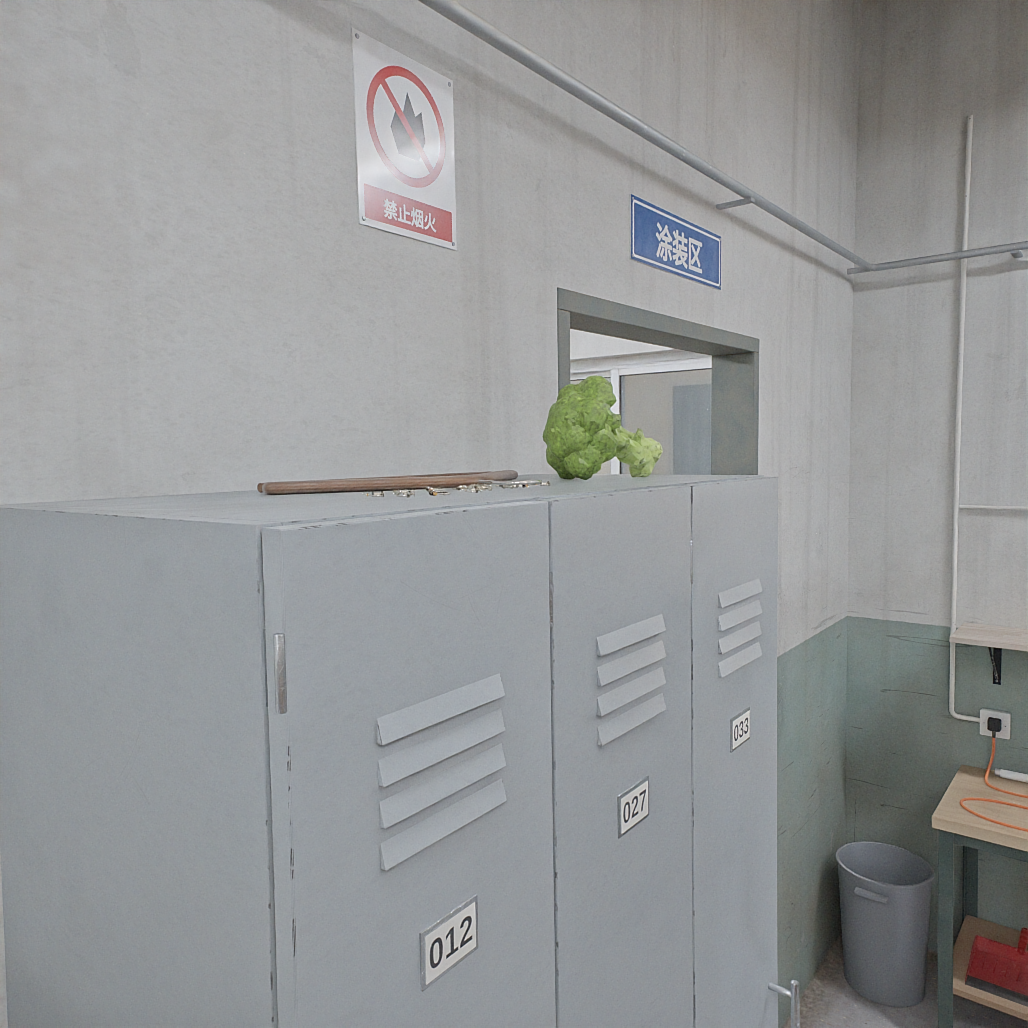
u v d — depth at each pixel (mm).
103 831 667
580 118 1545
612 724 835
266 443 1016
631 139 1697
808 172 2561
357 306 1125
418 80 1202
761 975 1201
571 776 779
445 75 1250
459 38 1272
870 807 3092
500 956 699
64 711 695
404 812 595
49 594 696
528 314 1437
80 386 839
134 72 874
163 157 901
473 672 657
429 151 1224
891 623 2997
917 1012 2710
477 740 657
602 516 808
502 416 1389
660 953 940
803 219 2543
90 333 845
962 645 2865
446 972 641
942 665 2907
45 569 698
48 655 706
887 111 2889
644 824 900
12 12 784
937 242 2822
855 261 2720
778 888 2569
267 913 537
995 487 2770
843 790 3115
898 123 2871
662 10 1780
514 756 705
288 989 532
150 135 889
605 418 1089
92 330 847
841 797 3097
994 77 2697
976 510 2808
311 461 1072
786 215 2182
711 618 1025
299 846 525
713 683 1036
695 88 1920
